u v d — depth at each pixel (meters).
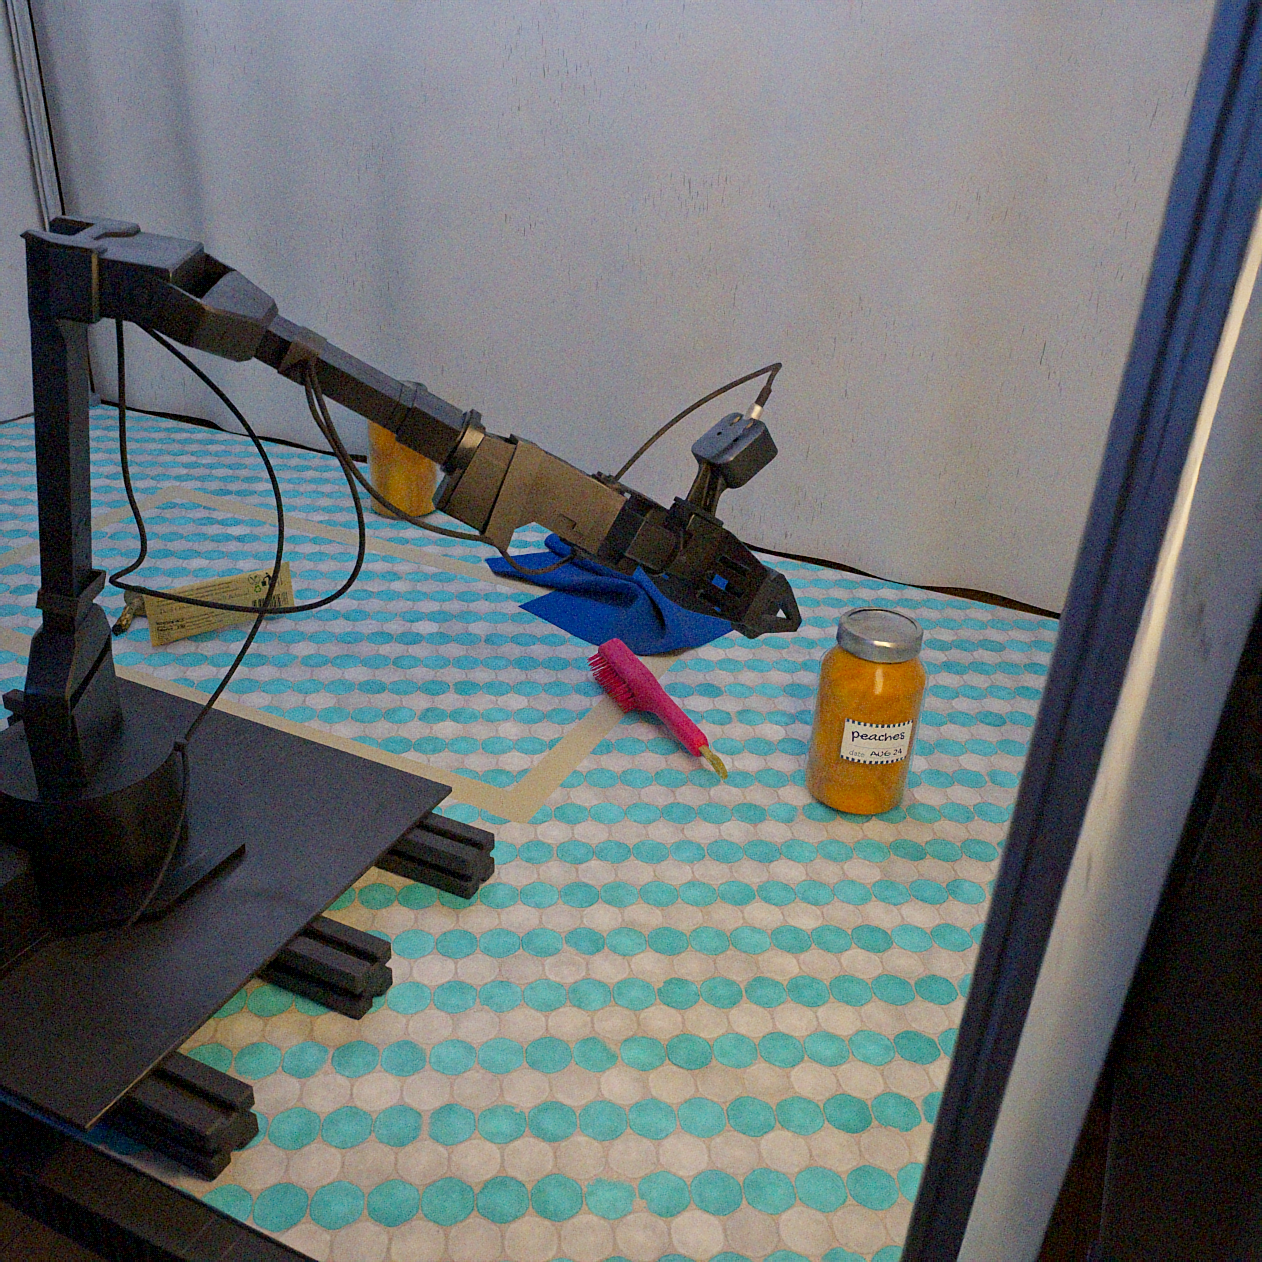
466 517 0.758
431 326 1.631
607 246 1.492
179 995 0.747
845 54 1.280
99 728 0.824
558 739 1.123
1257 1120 0.919
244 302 0.693
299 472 1.725
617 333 1.527
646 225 1.449
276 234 1.698
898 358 1.390
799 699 1.217
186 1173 0.686
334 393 0.719
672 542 0.828
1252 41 0.256
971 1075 0.406
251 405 1.839
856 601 1.437
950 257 1.316
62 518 0.736
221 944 0.789
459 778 1.056
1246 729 1.158
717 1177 0.704
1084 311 1.296
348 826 0.911
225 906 0.823
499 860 0.957
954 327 1.345
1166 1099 1.322
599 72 1.410
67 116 1.766
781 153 1.360
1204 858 1.481
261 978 0.826
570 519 0.777
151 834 0.834
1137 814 0.379
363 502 1.634
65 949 0.777
